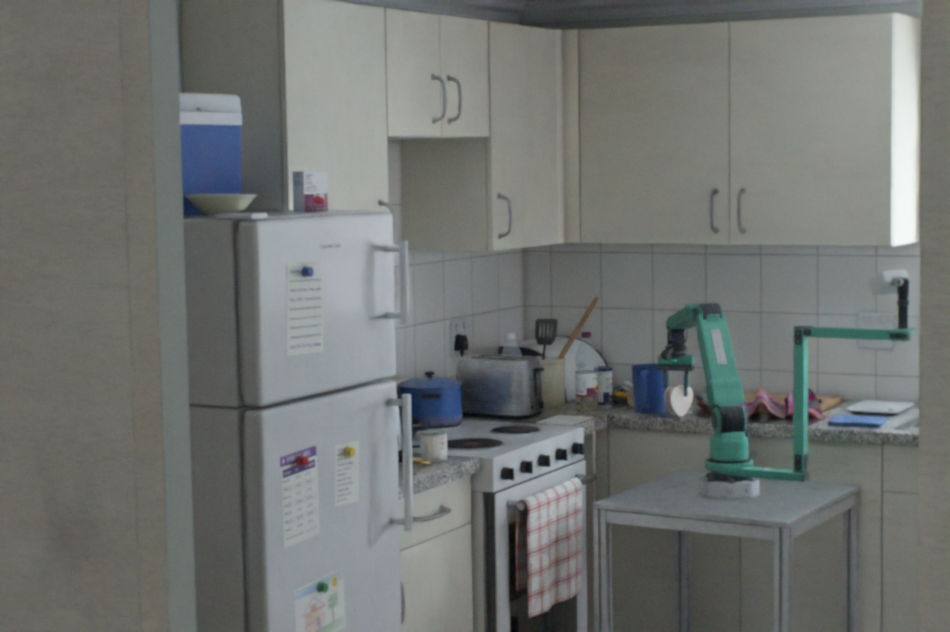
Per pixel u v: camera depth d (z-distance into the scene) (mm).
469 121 5361
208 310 3906
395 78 4968
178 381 2309
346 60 4739
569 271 6345
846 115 5482
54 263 2270
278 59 4494
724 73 5659
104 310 2237
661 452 5613
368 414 4262
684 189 5761
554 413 5714
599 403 5803
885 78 5413
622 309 6259
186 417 2326
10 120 2283
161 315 2273
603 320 6298
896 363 5806
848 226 5511
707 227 5734
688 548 5502
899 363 5801
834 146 5509
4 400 2332
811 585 5414
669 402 5570
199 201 4042
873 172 5458
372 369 4271
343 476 4169
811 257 5911
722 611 5562
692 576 5601
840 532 5354
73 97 2230
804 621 5435
